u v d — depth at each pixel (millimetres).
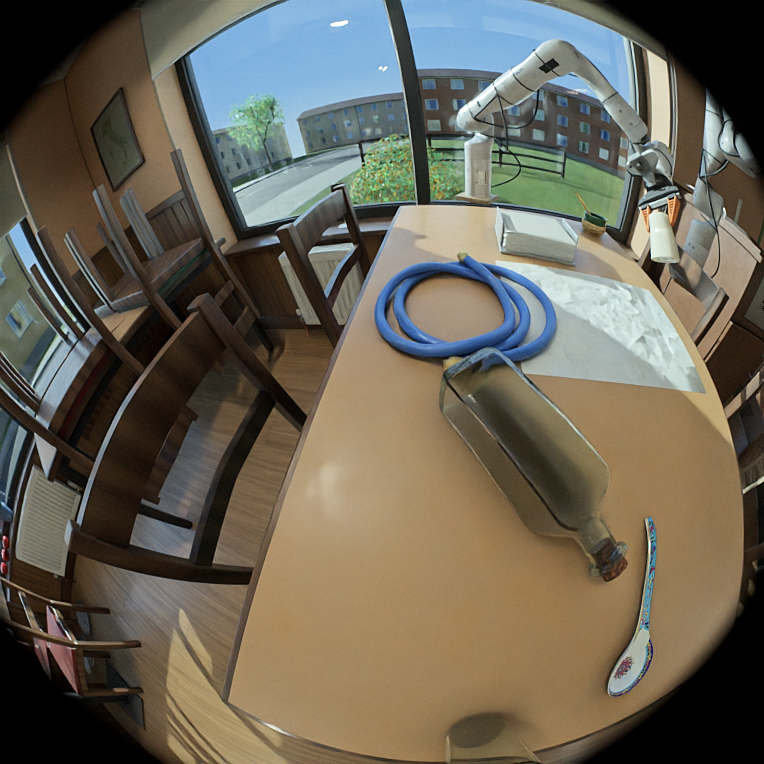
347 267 724
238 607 661
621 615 88
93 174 659
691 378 206
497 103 373
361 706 95
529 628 122
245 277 1345
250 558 798
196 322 299
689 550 81
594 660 66
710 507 90
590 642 85
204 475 1053
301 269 496
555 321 311
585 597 121
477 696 86
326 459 263
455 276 436
